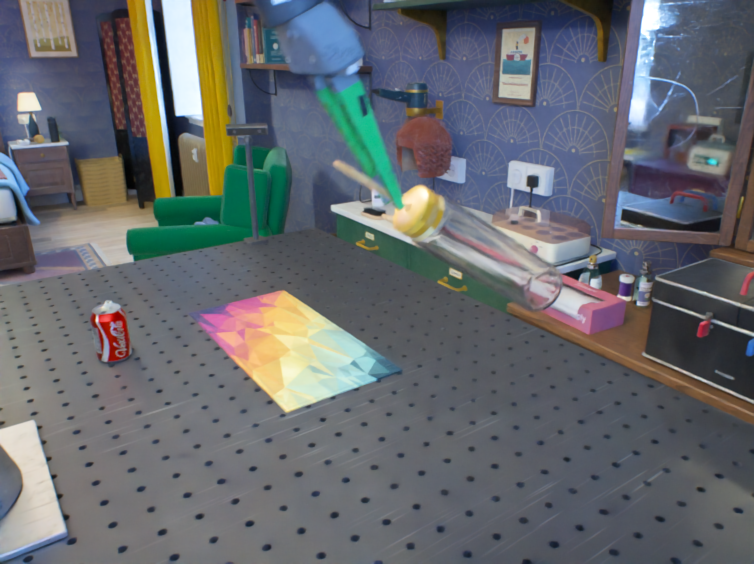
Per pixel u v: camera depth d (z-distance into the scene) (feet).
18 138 18.228
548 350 4.133
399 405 3.511
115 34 16.738
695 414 3.399
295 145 11.524
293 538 2.562
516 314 5.102
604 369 3.883
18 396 3.638
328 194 10.817
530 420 3.358
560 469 2.966
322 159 10.738
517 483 2.883
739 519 2.643
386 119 8.849
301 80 10.792
